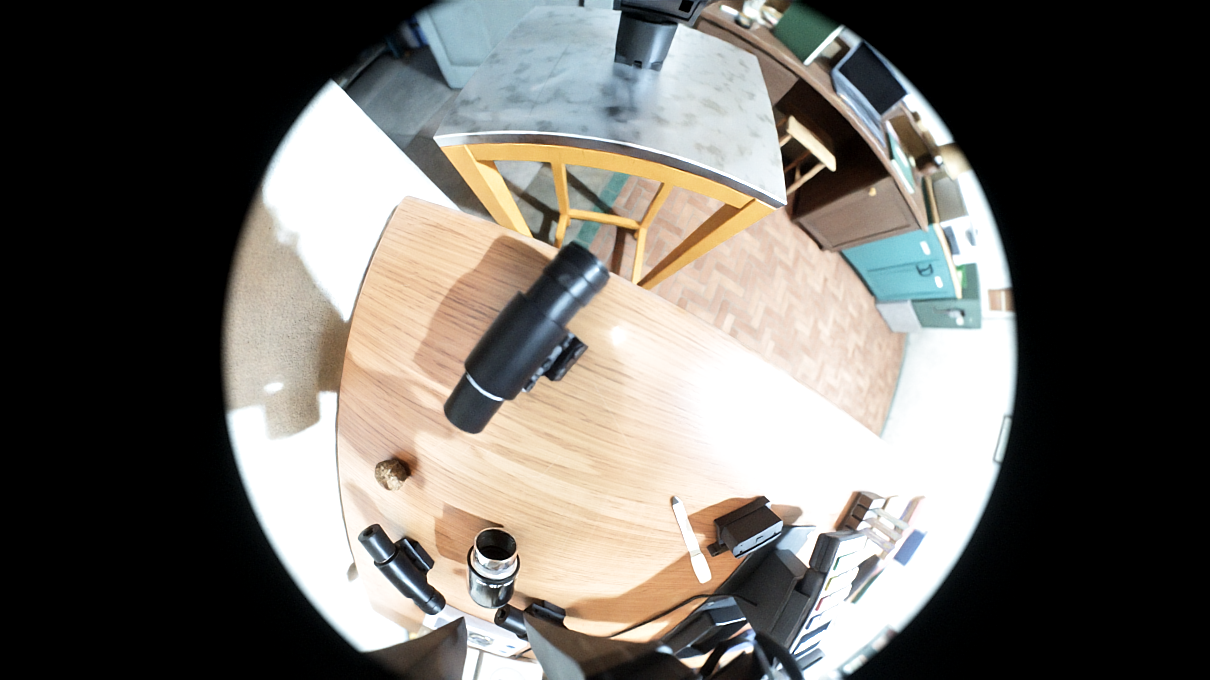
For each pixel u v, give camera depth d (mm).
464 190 897
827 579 100
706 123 166
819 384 1291
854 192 664
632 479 151
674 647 164
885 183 499
